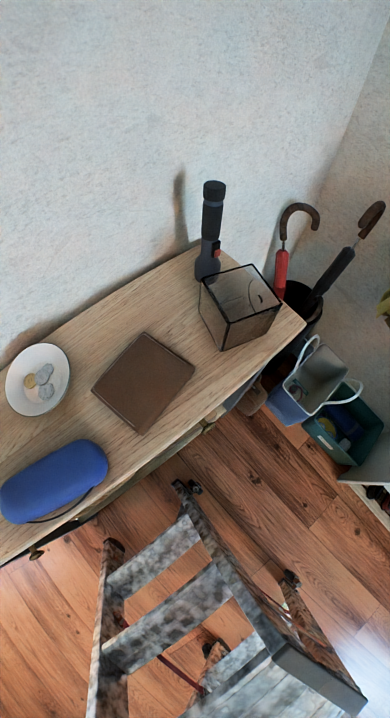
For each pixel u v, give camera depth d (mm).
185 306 369
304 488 948
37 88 121
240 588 321
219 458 1004
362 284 701
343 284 767
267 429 1066
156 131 230
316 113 340
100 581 546
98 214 276
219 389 315
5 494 207
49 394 290
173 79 183
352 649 577
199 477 966
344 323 864
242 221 501
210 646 606
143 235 357
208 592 386
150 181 286
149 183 288
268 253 720
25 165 170
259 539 851
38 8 72
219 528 872
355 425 994
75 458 233
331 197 603
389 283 614
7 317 283
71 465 228
